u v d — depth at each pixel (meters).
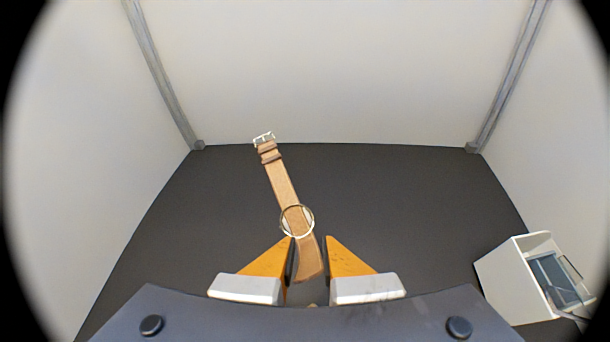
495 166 0.410
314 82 0.437
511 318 0.154
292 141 0.577
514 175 0.337
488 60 0.313
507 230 0.294
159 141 0.467
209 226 0.383
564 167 0.204
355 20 0.322
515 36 0.255
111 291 0.254
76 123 0.226
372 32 0.335
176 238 0.360
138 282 0.278
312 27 0.343
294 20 0.334
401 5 0.283
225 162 0.541
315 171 0.483
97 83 0.257
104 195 0.295
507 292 0.173
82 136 0.241
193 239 0.359
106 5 0.226
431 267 0.281
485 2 0.231
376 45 0.354
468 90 0.379
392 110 0.463
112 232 0.307
